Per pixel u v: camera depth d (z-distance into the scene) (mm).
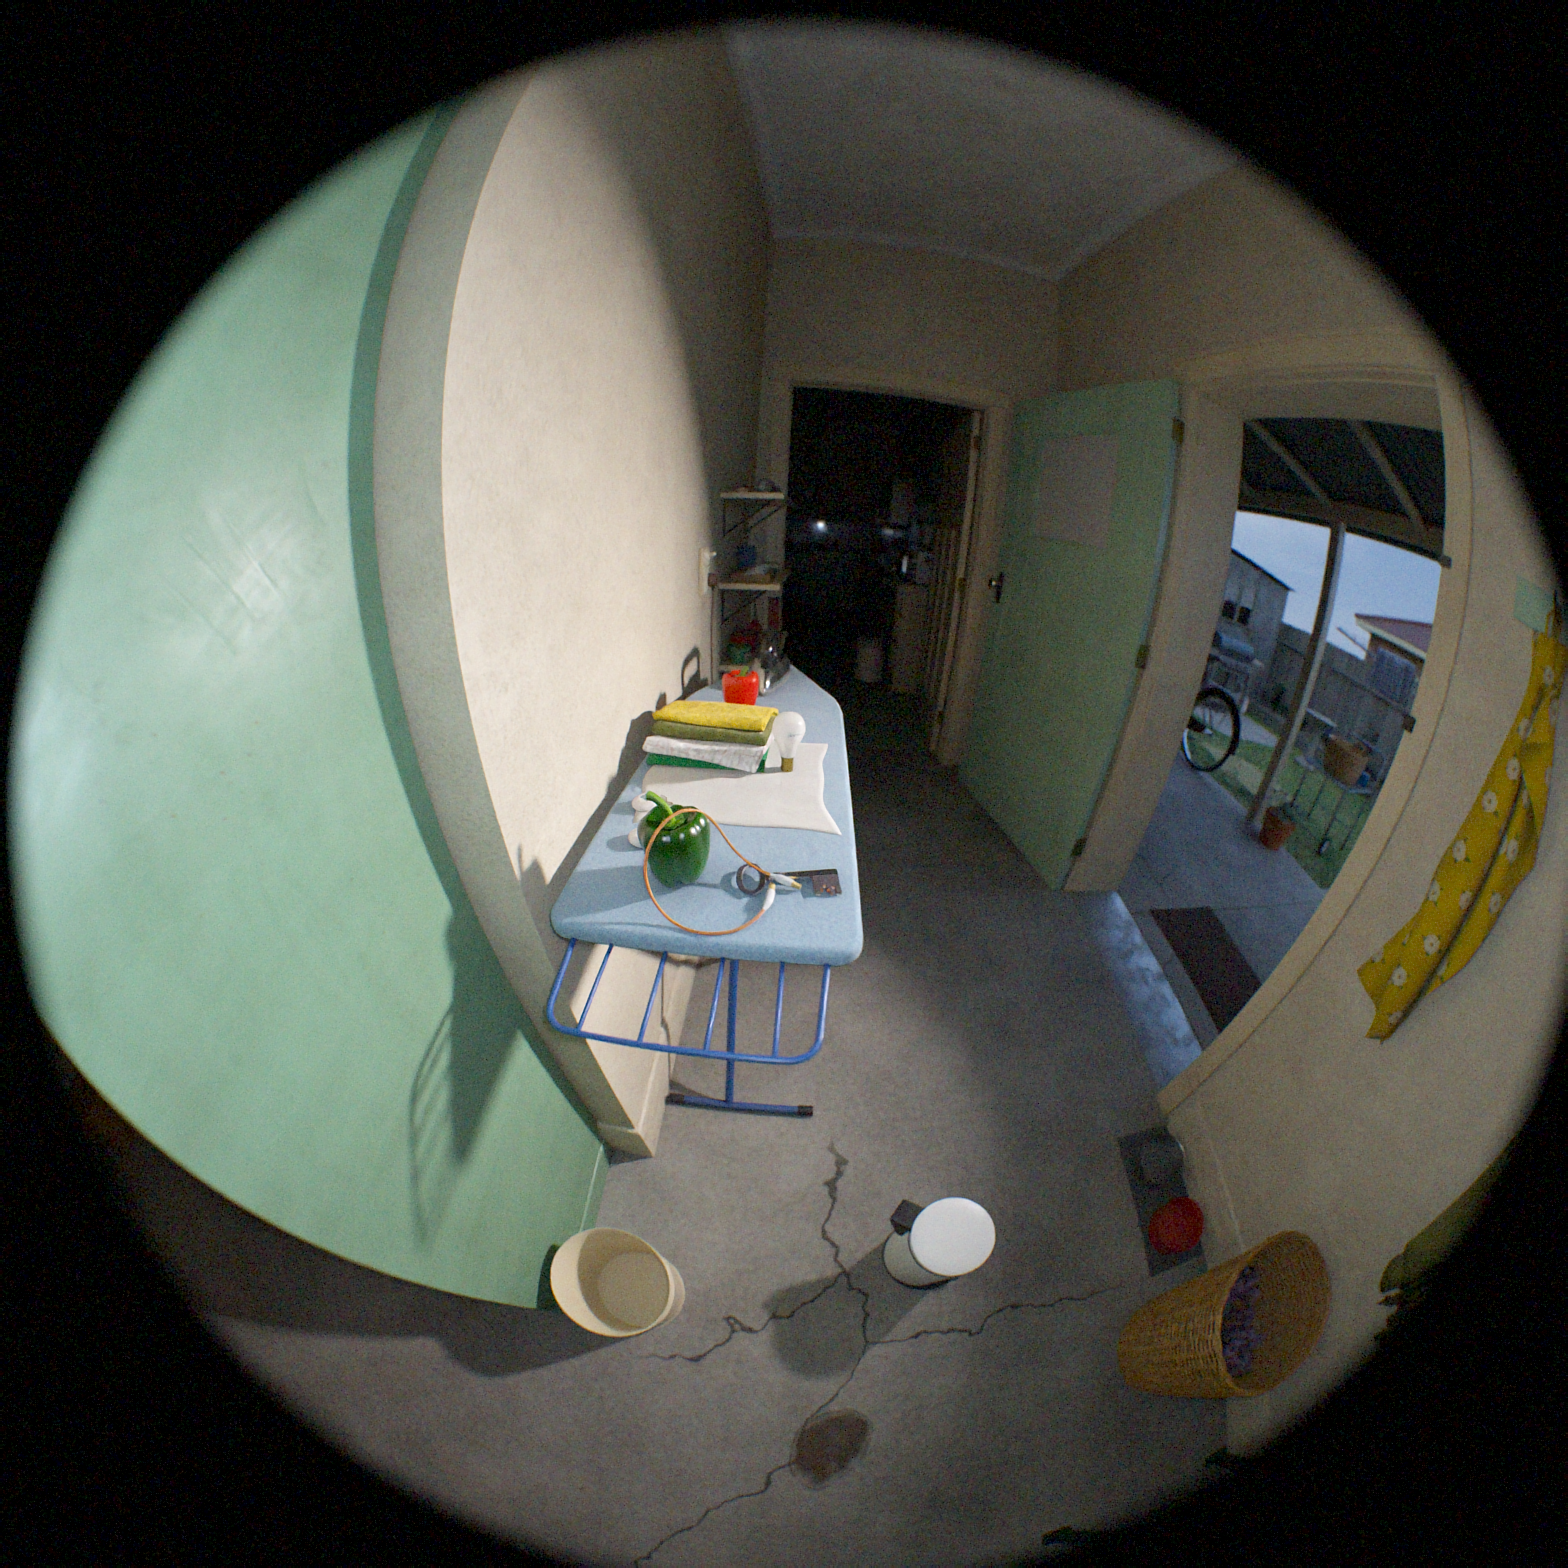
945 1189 953
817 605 7318
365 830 359
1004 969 1590
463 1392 314
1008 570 2029
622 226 340
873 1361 575
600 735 757
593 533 616
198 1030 132
